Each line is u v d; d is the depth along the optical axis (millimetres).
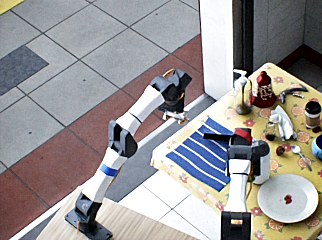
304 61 4168
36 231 3497
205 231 3420
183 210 3515
